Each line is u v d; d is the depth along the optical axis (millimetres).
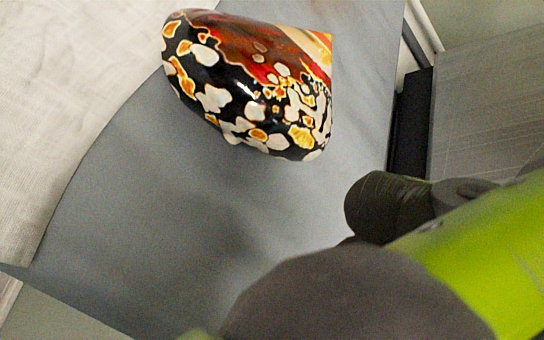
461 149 306
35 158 140
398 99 381
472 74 334
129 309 161
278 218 225
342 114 289
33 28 146
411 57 437
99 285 153
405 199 93
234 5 226
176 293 172
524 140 285
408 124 353
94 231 152
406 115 359
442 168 306
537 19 527
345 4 317
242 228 205
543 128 282
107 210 157
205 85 173
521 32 330
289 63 183
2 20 140
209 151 197
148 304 165
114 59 167
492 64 329
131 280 160
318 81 192
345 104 294
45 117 145
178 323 173
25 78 142
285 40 190
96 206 154
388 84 350
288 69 181
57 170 145
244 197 209
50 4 152
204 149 195
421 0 538
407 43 432
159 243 170
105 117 161
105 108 161
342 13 311
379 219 94
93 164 155
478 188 91
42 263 142
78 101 154
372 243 99
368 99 320
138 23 178
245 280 201
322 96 193
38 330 794
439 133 323
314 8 284
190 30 178
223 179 201
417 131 345
